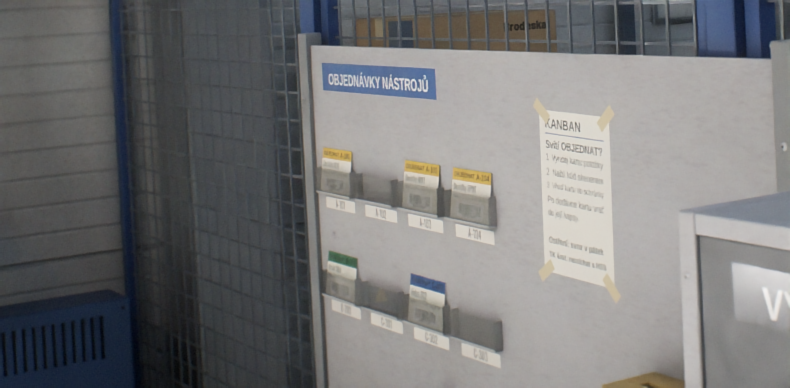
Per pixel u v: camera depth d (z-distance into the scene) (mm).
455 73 2090
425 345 2199
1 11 3254
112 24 3367
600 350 1843
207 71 3304
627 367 1799
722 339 1327
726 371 1325
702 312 1349
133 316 3381
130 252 3379
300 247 3657
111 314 3106
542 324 1944
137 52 3427
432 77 2142
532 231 1952
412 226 2213
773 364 1274
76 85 3345
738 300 1307
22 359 2999
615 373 1820
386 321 2294
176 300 3155
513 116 1975
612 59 1793
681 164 1697
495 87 2008
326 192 2409
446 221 2131
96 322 3088
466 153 2077
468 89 2064
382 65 2262
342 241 2402
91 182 3362
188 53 3279
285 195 3636
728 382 1323
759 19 1635
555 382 1927
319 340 2473
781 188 1554
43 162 3300
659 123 1726
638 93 1755
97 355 3088
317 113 2452
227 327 3323
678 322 1716
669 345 1731
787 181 1546
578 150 1858
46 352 3030
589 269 1852
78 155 3345
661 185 1729
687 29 4381
